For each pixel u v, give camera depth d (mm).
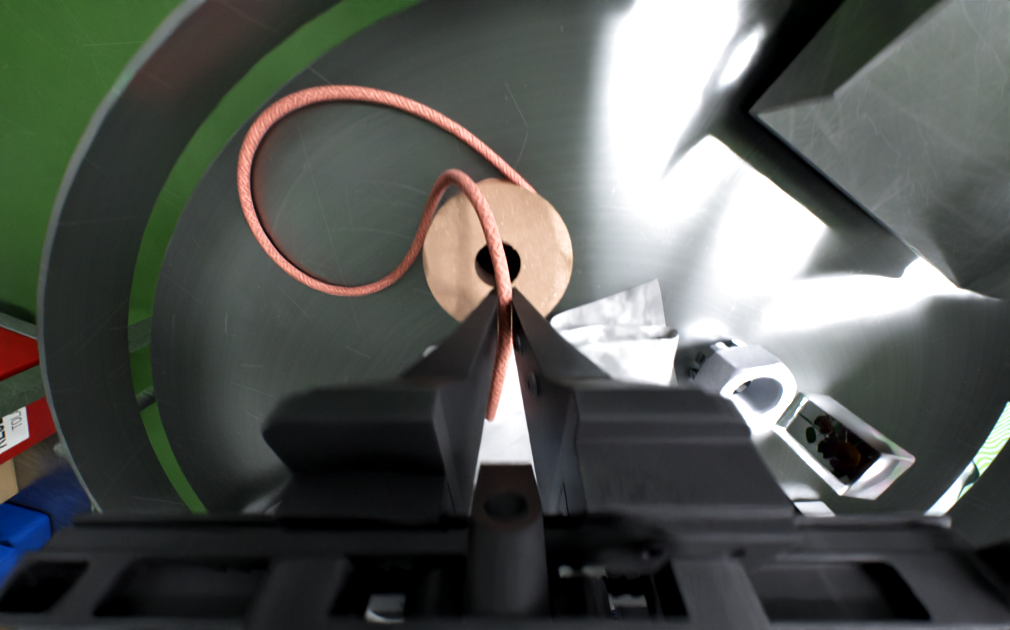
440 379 71
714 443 52
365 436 52
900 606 54
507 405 230
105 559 57
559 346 86
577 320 206
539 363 80
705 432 51
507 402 230
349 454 56
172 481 1151
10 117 664
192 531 60
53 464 800
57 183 719
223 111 658
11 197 732
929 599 52
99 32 604
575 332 198
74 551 58
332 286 196
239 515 63
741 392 218
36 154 694
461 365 79
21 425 646
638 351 195
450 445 65
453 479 69
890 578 56
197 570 59
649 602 58
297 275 191
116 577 55
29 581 57
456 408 67
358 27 599
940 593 52
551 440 73
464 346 87
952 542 58
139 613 54
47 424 697
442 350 85
